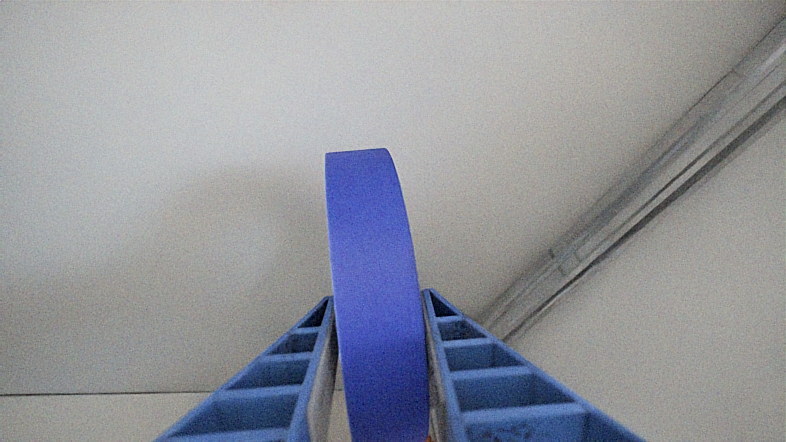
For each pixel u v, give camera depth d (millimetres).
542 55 192
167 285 261
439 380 84
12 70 153
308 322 113
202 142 190
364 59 176
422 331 103
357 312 101
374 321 101
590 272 300
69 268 233
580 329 308
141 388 354
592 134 237
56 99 163
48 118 168
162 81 166
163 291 264
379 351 102
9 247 213
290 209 233
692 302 240
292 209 233
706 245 239
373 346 101
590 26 186
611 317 286
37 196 194
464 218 270
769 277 209
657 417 245
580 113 223
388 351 102
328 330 107
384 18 165
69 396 335
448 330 108
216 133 188
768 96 203
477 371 85
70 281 241
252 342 334
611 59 201
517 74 197
